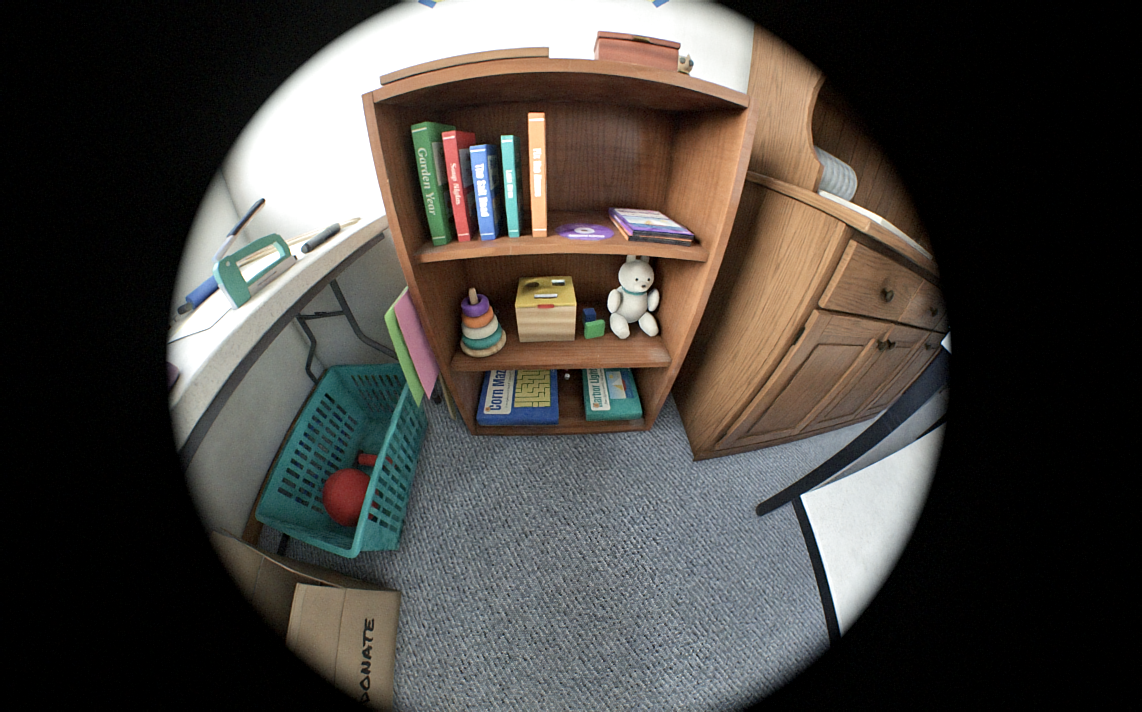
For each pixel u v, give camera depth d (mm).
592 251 449
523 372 969
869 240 261
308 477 589
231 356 185
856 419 818
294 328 849
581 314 803
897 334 401
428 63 198
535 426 868
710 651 398
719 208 389
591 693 355
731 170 324
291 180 460
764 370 516
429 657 398
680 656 404
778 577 505
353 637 291
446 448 880
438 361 604
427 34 287
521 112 454
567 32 321
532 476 819
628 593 553
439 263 565
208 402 148
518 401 876
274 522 376
